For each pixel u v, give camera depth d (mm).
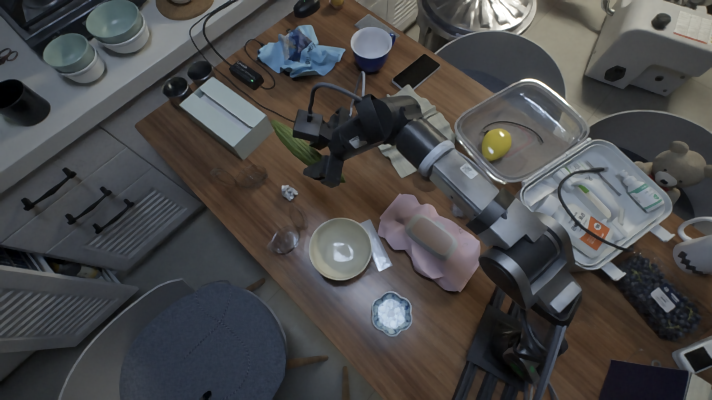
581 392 673
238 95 877
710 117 1757
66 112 851
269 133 911
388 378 690
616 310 728
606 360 693
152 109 1015
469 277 740
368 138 443
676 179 894
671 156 892
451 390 680
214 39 999
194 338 952
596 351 700
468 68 1298
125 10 898
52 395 1349
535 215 379
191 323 967
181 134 924
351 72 991
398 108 427
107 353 906
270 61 990
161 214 1363
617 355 696
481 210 385
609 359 693
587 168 808
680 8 1562
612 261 768
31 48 851
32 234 982
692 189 1072
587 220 721
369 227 808
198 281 1504
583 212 729
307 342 1399
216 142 912
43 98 846
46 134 828
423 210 768
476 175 403
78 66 810
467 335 717
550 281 385
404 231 751
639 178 769
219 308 981
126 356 941
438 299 746
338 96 959
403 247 755
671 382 545
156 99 1003
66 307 1138
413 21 2036
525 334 485
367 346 714
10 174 813
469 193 394
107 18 895
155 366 927
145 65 903
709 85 1832
